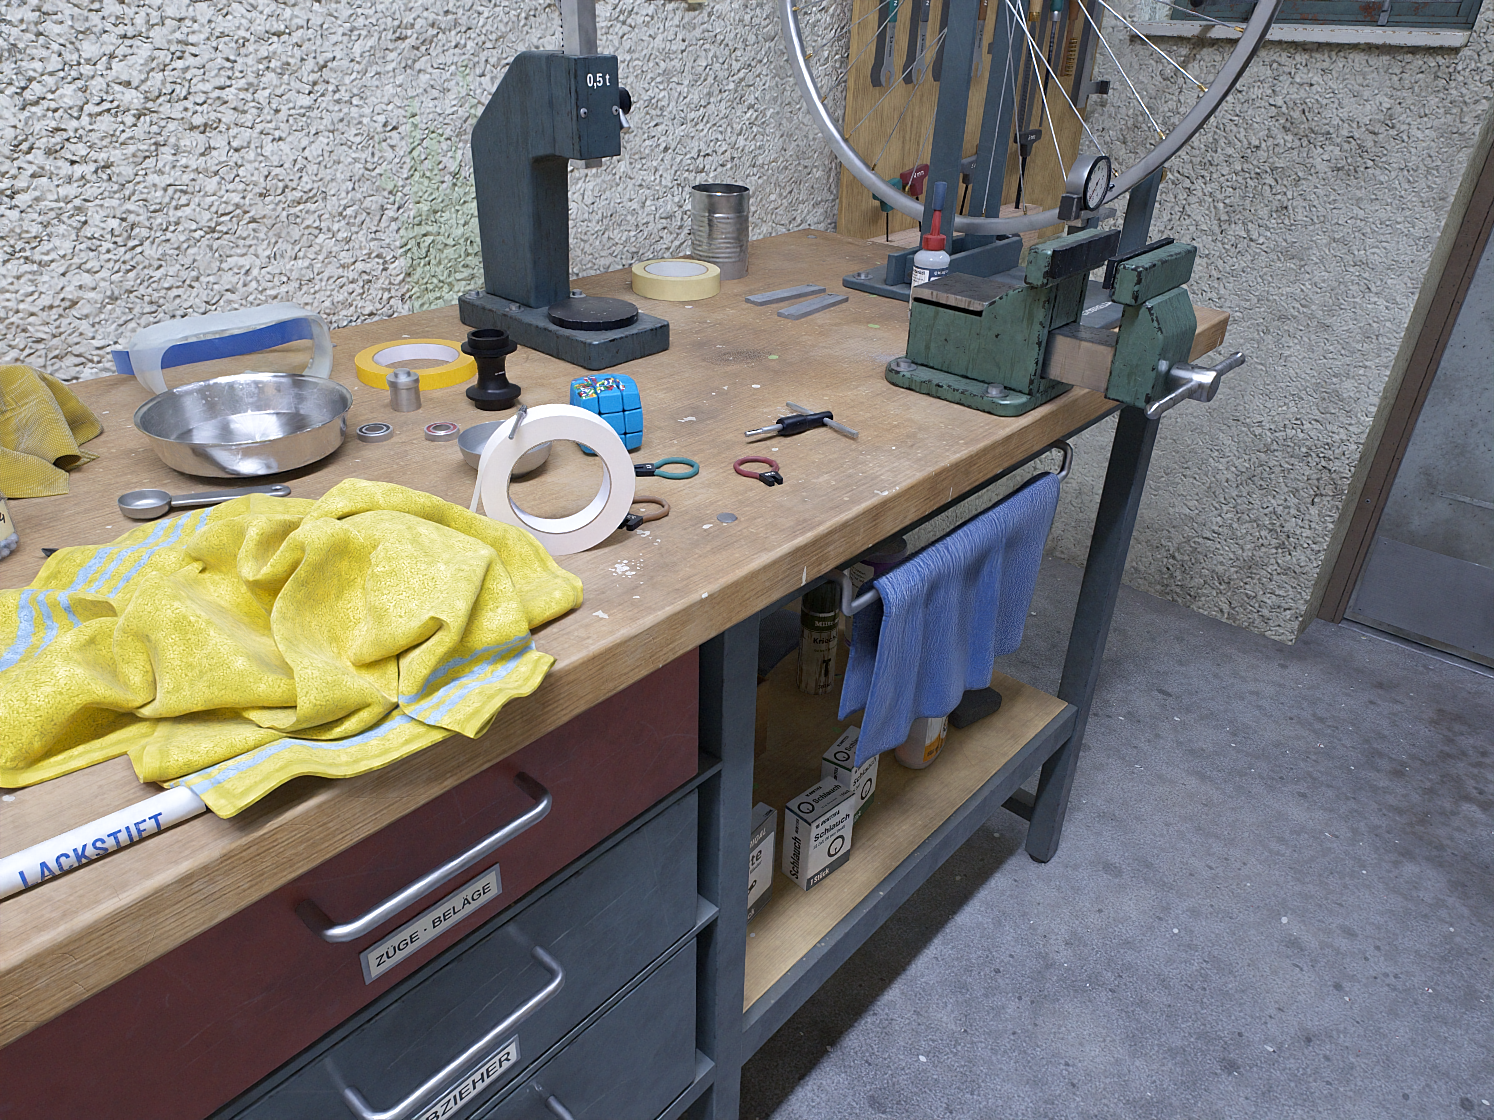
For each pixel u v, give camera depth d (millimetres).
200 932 468
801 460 846
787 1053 1389
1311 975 1530
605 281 1317
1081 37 2012
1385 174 1884
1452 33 1737
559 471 813
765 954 1129
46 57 864
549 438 654
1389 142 1863
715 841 875
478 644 559
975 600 1000
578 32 931
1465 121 1787
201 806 471
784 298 1260
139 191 943
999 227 1270
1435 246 1878
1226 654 2255
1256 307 2099
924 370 1003
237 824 472
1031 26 1829
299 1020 585
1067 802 1655
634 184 1364
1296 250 2019
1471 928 1620
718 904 908
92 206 920
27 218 889
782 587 729
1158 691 2128
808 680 1530
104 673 522
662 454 848
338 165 1066
